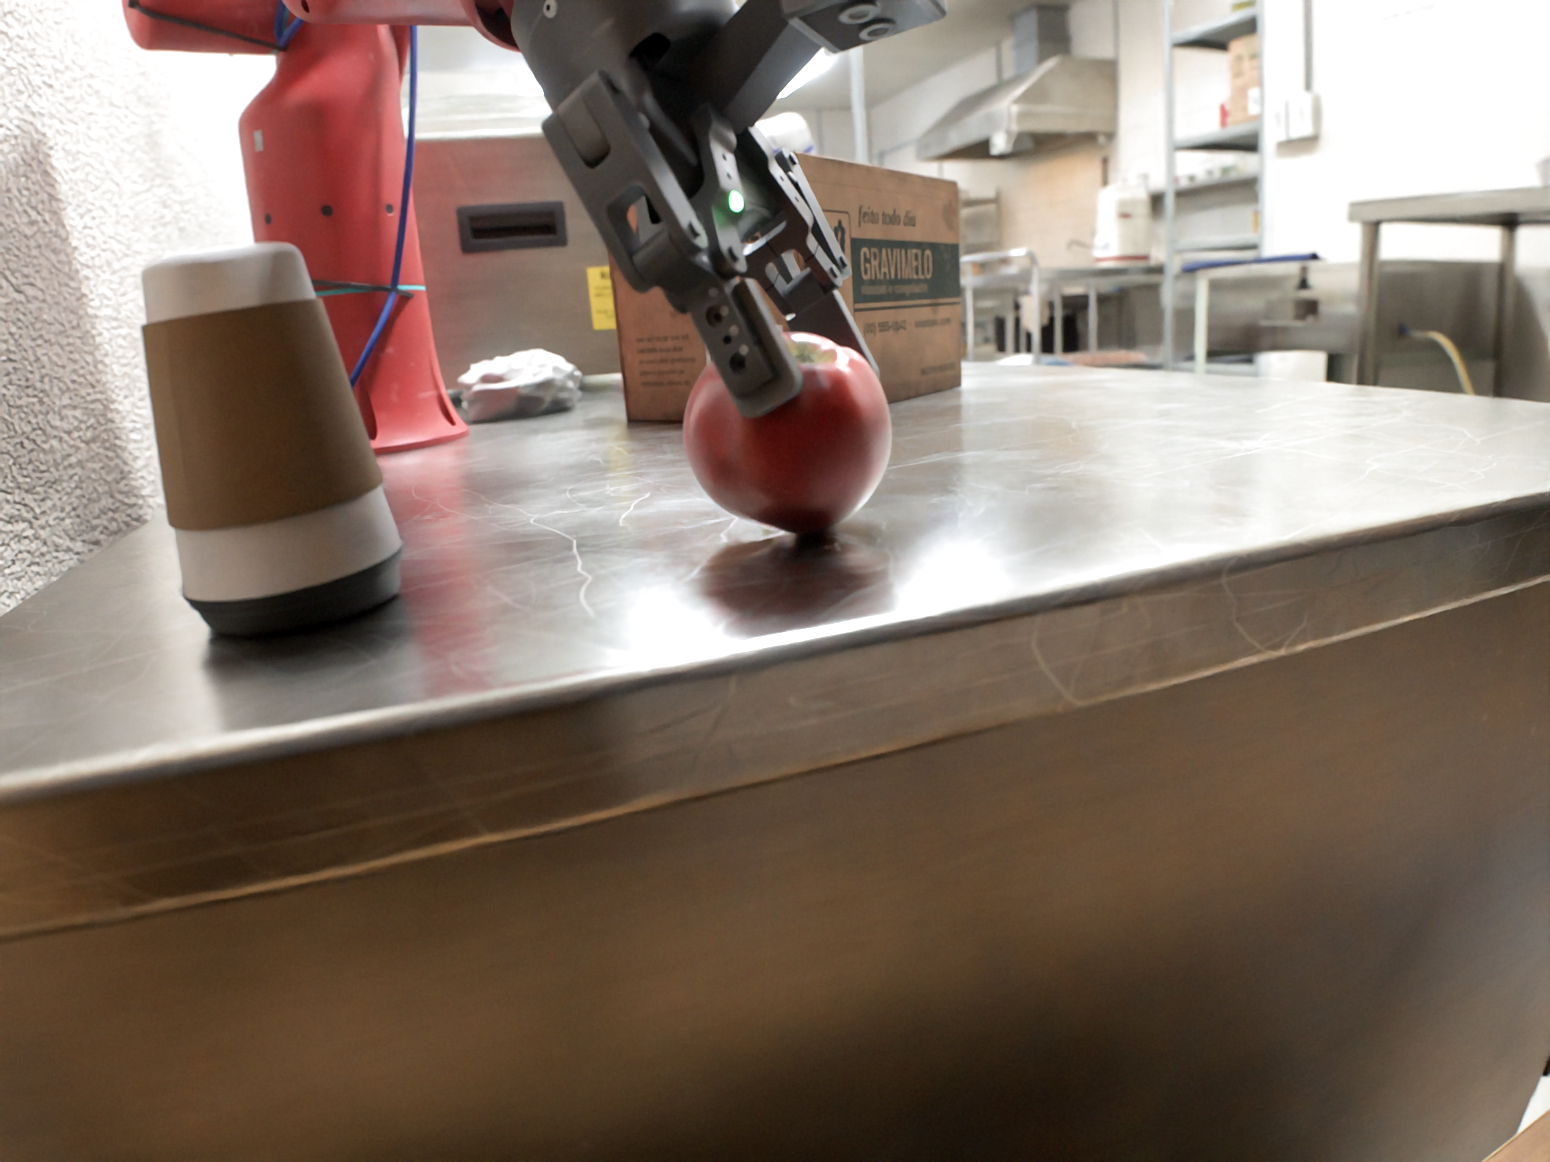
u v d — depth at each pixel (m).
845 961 0.271
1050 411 0.611
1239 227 5.274
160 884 0.181
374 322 0.657
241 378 0.230
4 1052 0.195
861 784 0.257
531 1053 0.243
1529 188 1.316
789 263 0.363
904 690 0.230
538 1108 0.248
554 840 0.230
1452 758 0.355
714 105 0.288
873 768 0.257
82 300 0.651
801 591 0.254
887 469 0.436
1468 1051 0.434
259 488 0.236
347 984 0.221
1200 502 0.323
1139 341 6.285
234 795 0.182
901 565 0.272
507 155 1.049
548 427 0.755
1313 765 0.322
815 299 0.338
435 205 1.037
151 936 0.202
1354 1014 0.378
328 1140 0.229
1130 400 0.643
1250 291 2.058
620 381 1.341
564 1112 0.251
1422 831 0.360
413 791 0.195
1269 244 2.568
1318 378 2.494
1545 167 1.415
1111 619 0.247
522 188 1.064
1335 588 0.275
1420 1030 0.406
